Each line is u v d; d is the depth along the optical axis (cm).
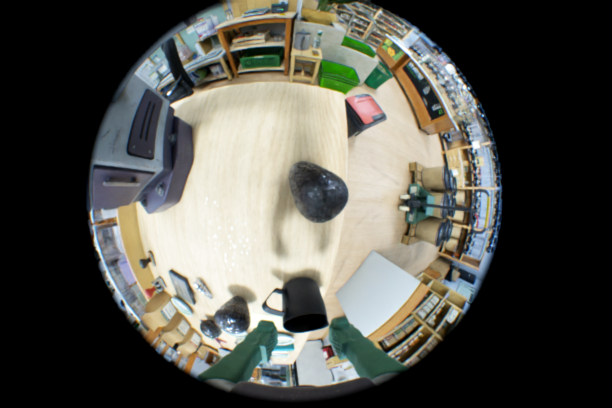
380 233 117.4
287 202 19.4
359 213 113.6
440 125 74.7
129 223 11.7
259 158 18.8
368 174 113.0
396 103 115.3
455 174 97.1
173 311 13.8
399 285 57.4
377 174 114.0
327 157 19.6
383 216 116.7
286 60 76.7
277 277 19.8
